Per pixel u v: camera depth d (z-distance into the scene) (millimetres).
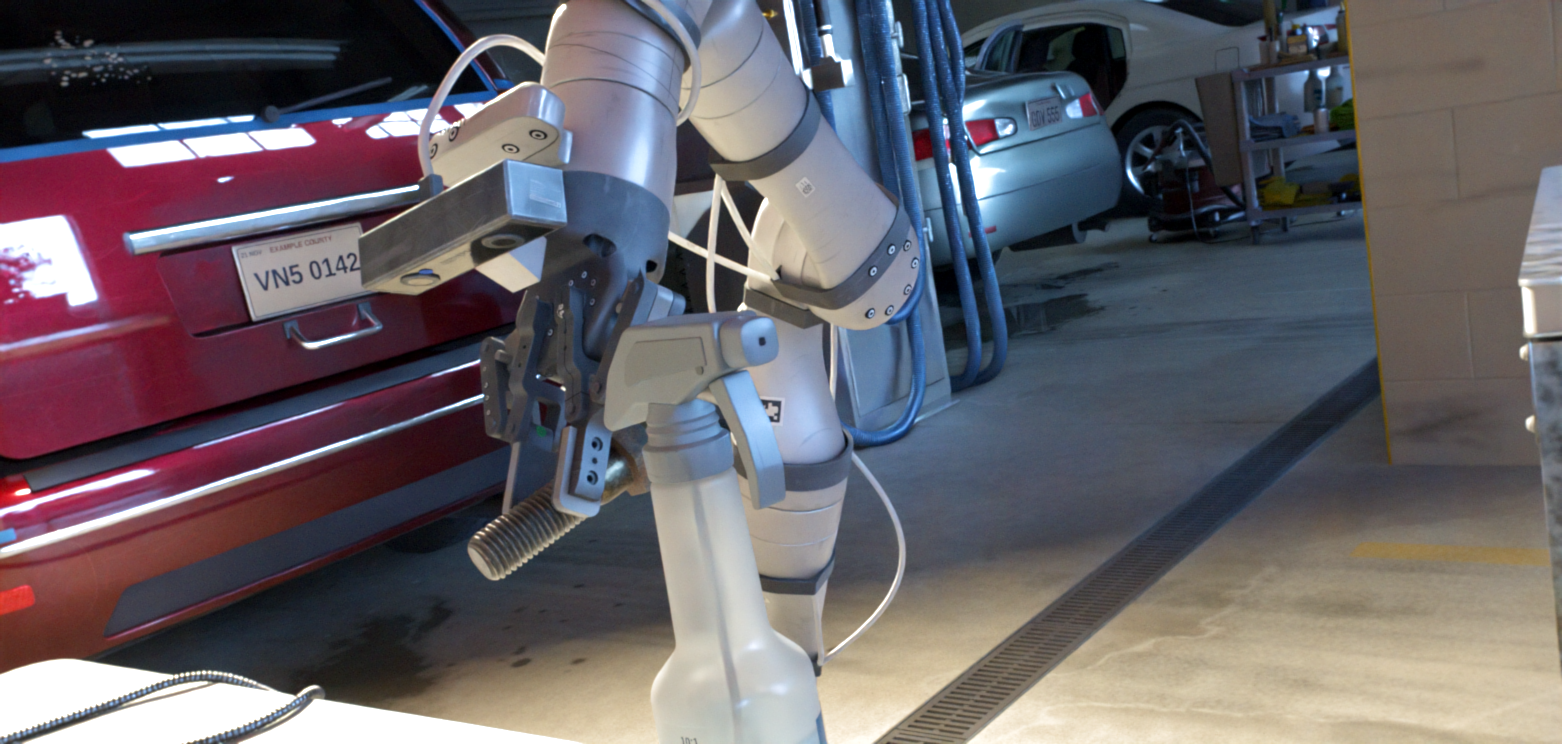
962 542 3545
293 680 3445
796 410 1088
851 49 4678
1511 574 2791
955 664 2814
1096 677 2646
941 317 7043
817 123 908
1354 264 6411
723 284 4847
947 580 3294
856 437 4606
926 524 3743
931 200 6036
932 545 3563
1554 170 2143
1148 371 5050
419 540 4329
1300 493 3471
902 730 2571
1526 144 3220
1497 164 3263
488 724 2949
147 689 1079
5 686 1179
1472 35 3228
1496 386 3380
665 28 733
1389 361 3505
